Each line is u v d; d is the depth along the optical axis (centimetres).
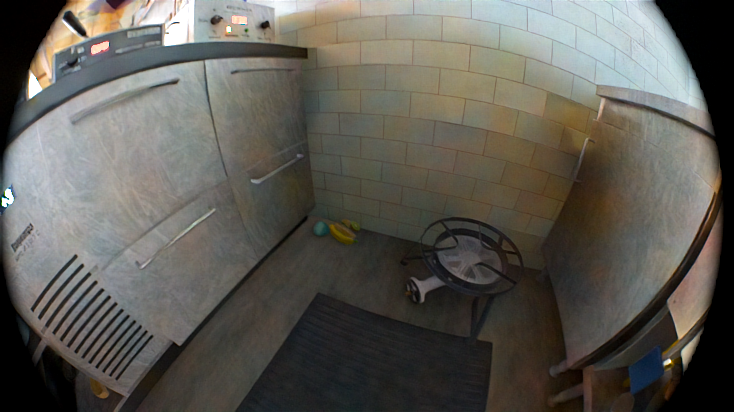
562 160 54.8
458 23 46.8
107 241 22.9
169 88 29.8
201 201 47.6
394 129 77.7
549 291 69.5
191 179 43.2
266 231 76.3
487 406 38.0
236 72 43.2
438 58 56.8
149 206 33.1
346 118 82.6
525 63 44.7
